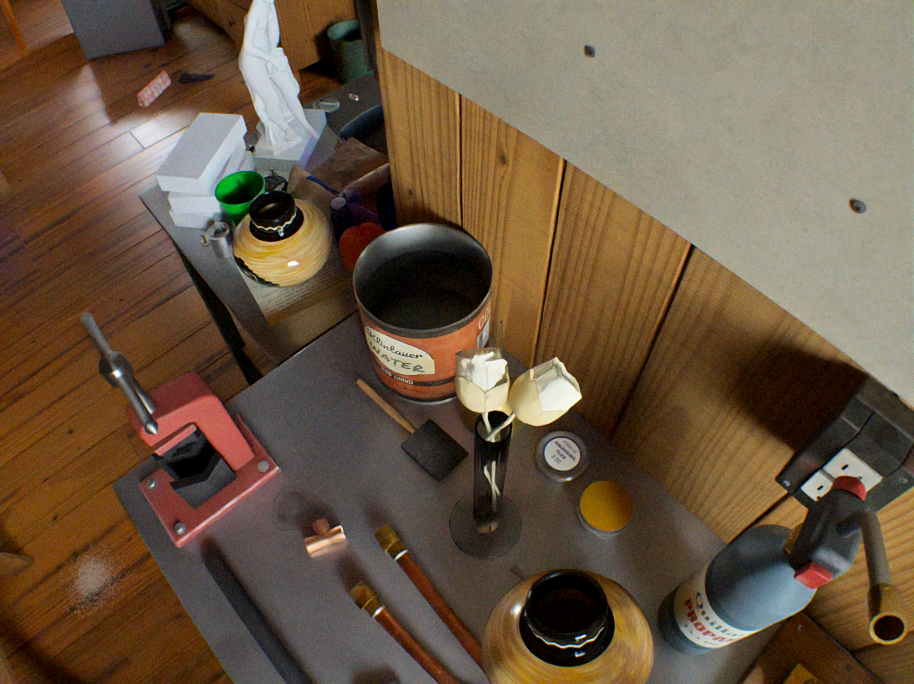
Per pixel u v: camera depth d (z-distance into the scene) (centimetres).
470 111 59.9
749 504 60.9
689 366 56.5
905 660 53.1
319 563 67.9
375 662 61.8
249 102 263.1
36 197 233.5
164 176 101.8
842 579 55.0
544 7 40.8
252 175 102.5
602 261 57.8
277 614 64.6
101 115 264.2
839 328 37.0
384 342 70.3
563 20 40.2
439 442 75.1
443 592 66.0
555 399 46.6
